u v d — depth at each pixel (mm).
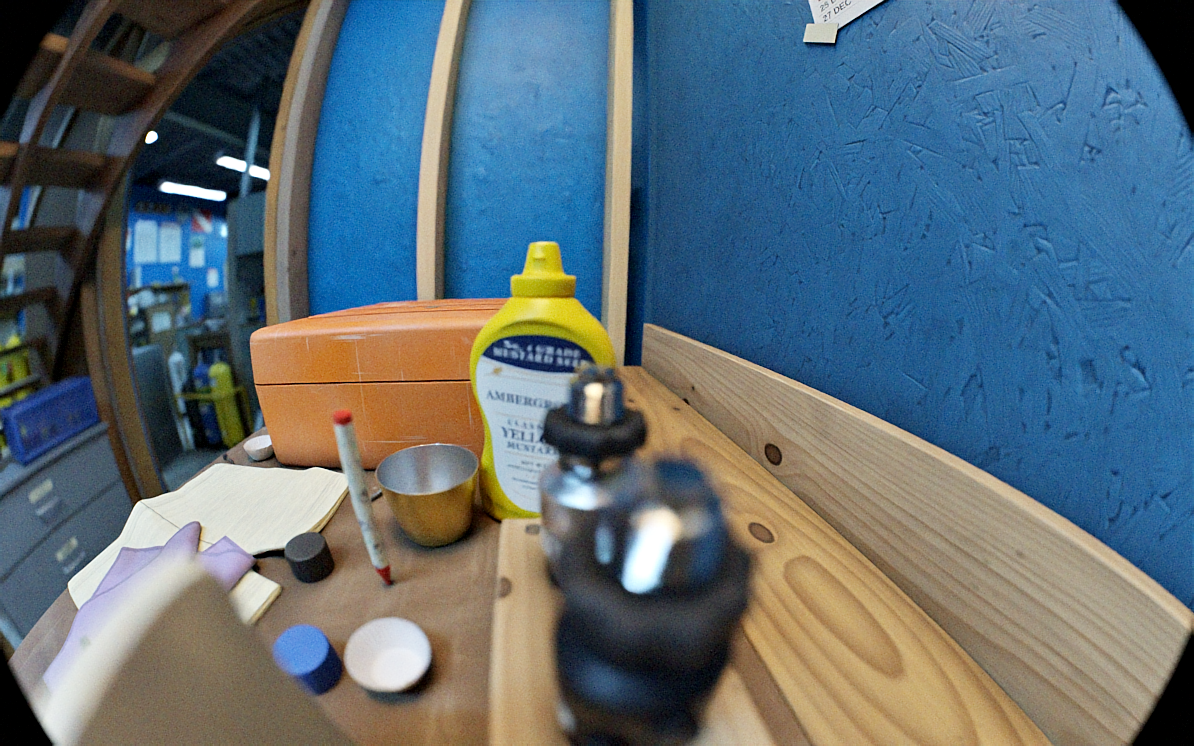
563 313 206
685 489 55
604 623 51
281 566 164
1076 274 63
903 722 76
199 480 213
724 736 76
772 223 339
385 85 603
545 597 141
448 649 141
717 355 441
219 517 179
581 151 735
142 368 1202
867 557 196
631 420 134
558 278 206
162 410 1412
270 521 195
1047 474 84
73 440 308
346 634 133
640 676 57
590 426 135
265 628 116
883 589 163
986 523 110
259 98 1424
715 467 341
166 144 1655
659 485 56
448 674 126
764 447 341
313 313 727
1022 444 104
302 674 90
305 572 157
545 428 132
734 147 388
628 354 970
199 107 1264
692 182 522
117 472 502
